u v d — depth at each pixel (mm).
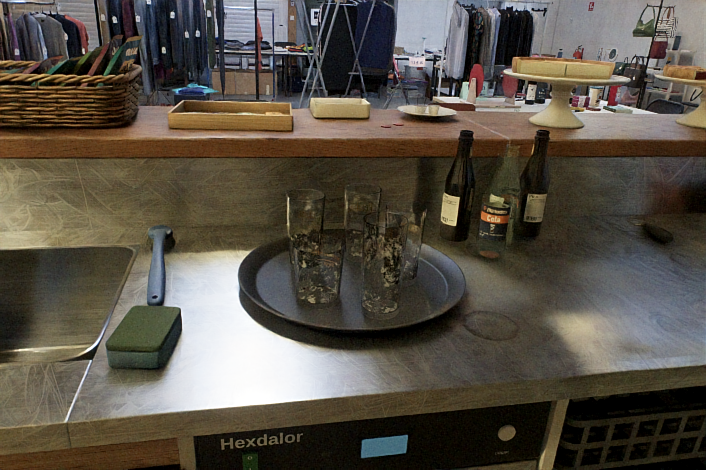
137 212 1027
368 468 694
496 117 1346
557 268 949
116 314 740
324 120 1197
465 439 707
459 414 688
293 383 618
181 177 1018
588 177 1188
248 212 1070
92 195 999
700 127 1331
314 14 10454
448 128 1174
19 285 950
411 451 697
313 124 1147
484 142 1087
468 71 6000
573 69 1254
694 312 820
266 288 822
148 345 620
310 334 716
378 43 6737
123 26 4863
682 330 768
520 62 1230
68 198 993
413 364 663
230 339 696
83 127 1001
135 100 1106
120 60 1005
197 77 10484
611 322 781
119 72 1029
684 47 8116
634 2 9113
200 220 1057
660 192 1240
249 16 10248
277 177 1054
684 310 825
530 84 4263
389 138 1049
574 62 1317
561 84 1239
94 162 978
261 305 738
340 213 1108
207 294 805
